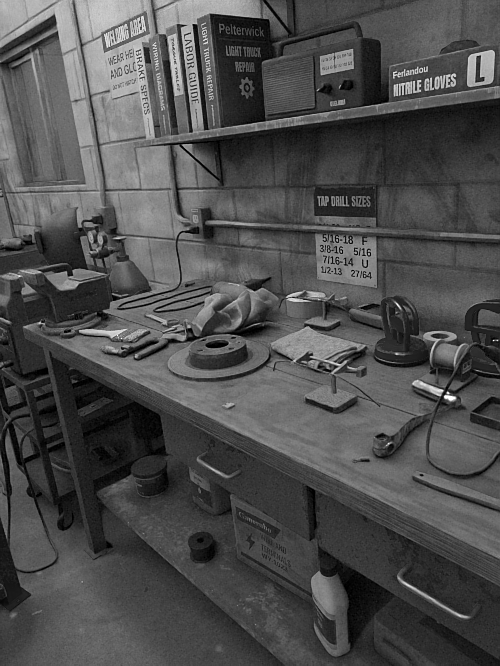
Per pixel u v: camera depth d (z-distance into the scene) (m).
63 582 1.807
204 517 1.728
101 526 1.907
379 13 1.260
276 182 1.662
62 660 1.520
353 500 0.743
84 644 1.564
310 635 1.275
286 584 1.410
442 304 1.355
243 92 1.475
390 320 1.146
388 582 0.780
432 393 0.944
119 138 2.270
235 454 0.995
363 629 1.278
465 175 1.217
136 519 1.749
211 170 1.879
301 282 1.706
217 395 1.054
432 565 0.707
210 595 1.421
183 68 1.518
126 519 1.754
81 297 1.561
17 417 2.054
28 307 1.481
